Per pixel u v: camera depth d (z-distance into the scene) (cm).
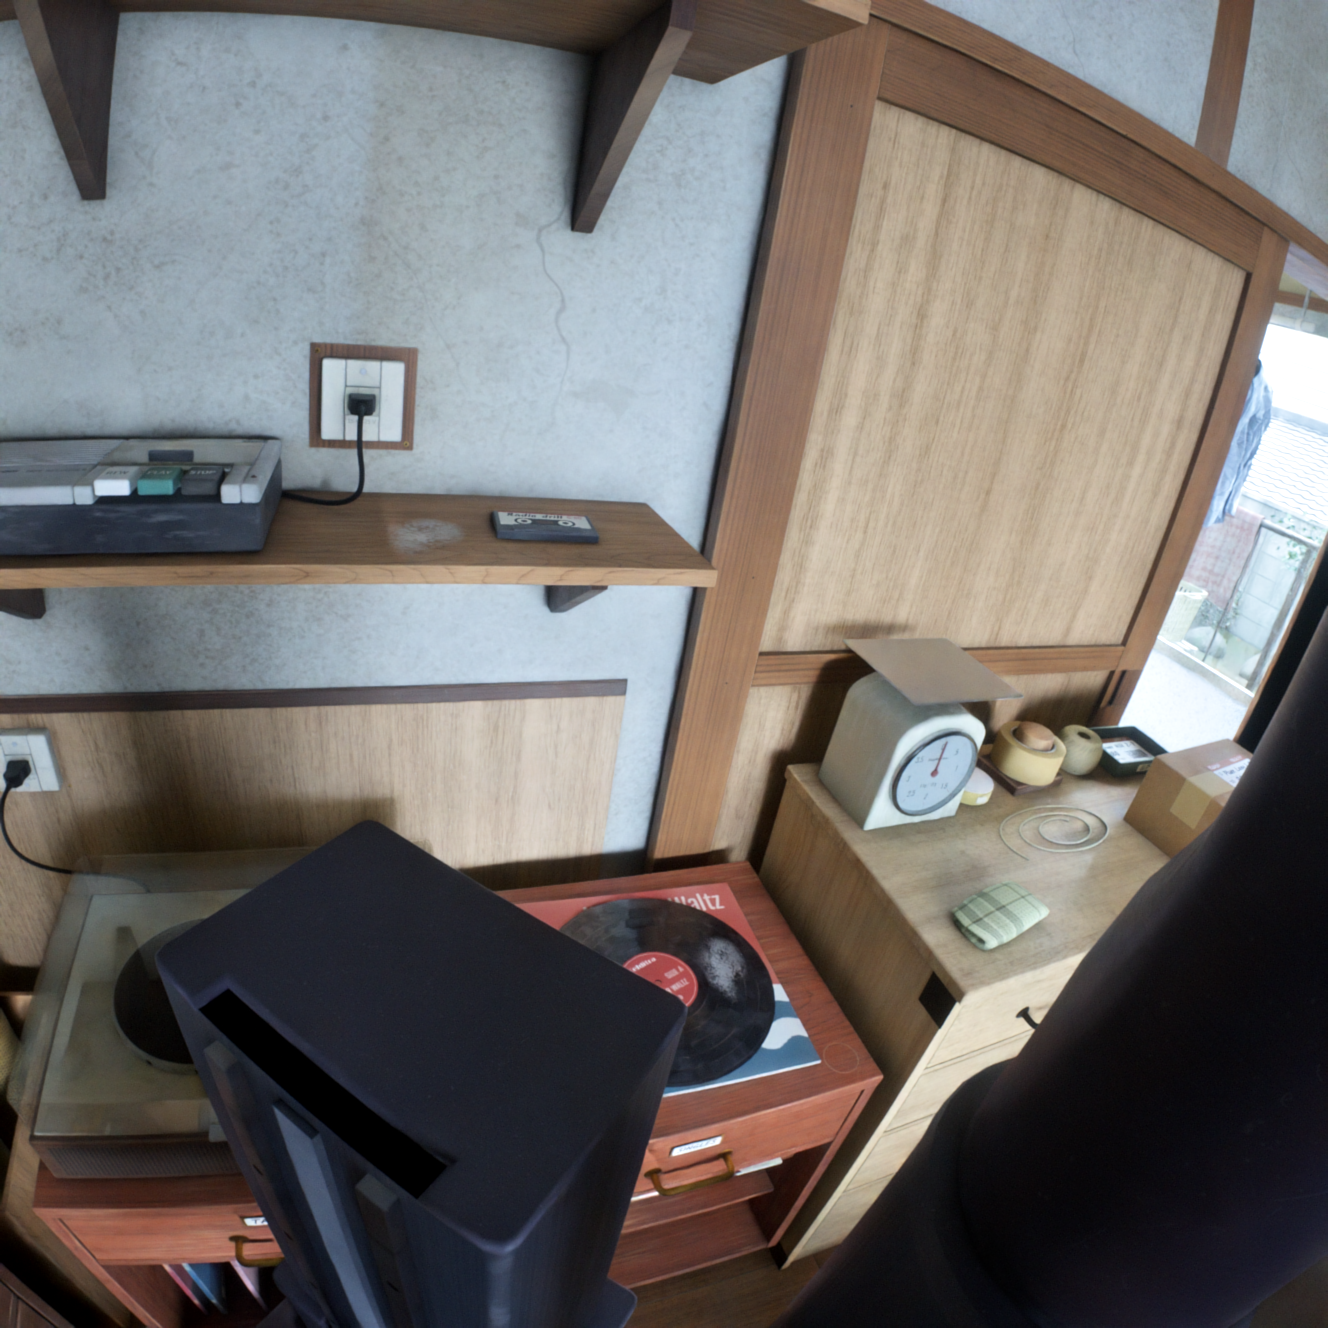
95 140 51.5
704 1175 82.6
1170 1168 5.3
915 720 92.1
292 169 62.1
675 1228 106.4
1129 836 104.0
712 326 83.6
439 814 102.5
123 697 79.6
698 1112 76.7
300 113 59.8
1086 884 92.8
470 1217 15.3
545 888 104.2
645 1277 98.4
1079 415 103.9
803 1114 82.1
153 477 54.8
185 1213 56.2
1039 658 124.1
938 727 92.3
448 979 21.4
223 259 63.8
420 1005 20.4
